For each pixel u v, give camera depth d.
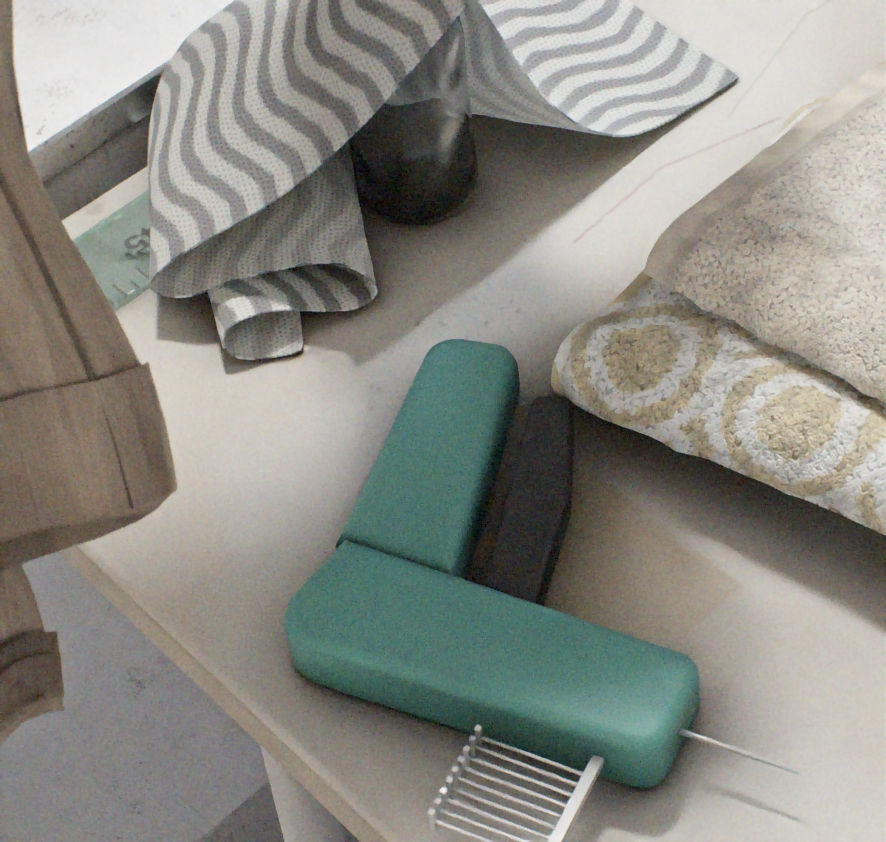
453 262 0.785
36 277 0.464
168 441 0.505
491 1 0.863
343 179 0.796
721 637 0.677
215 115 0.772
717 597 0.687
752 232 0.712
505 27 0.853
